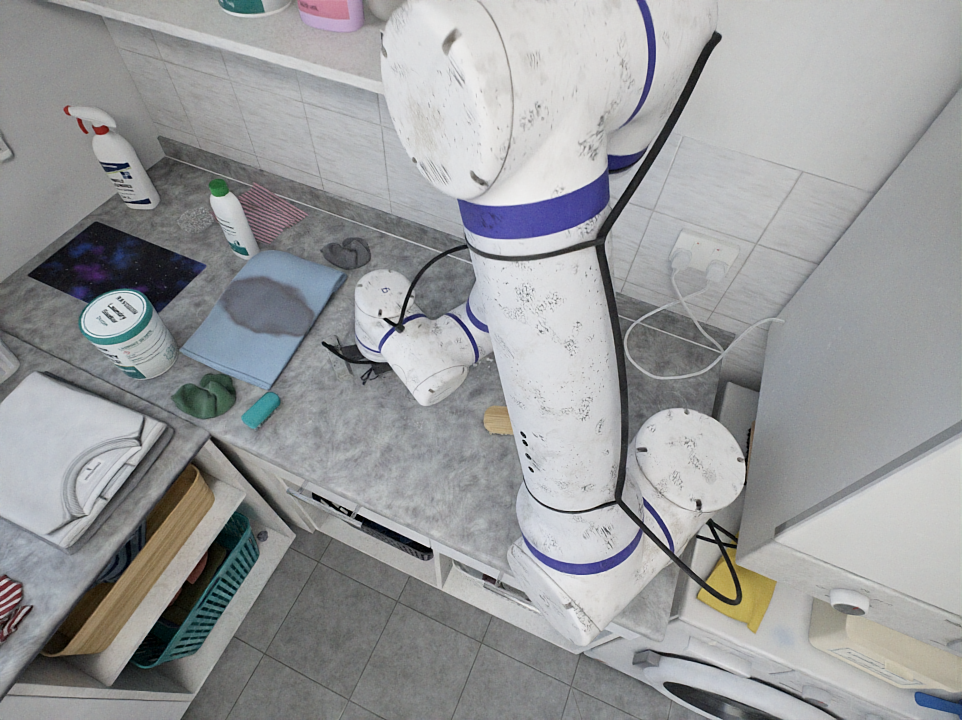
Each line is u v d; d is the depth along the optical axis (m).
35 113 1.134
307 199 1.377
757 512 0.777
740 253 0.994
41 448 0.933
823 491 0.617
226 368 1.080
